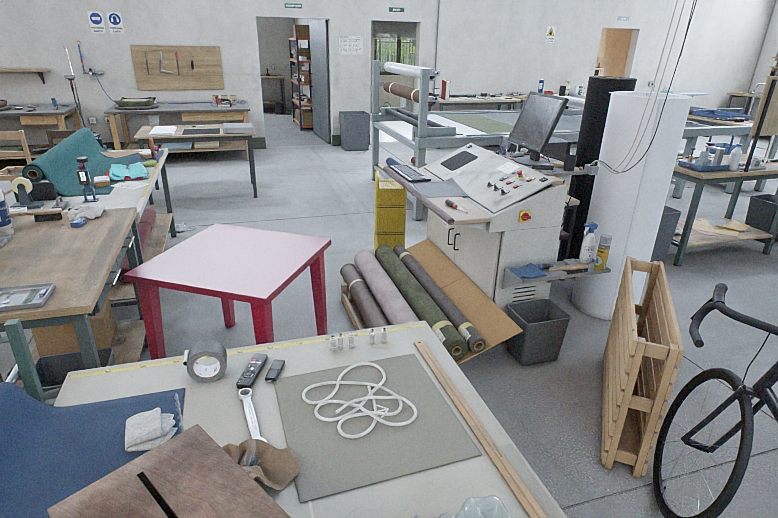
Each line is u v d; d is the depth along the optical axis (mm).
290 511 1117
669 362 2033
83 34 7347
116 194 3269
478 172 3418
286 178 6957
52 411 1380
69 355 2239
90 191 3106
